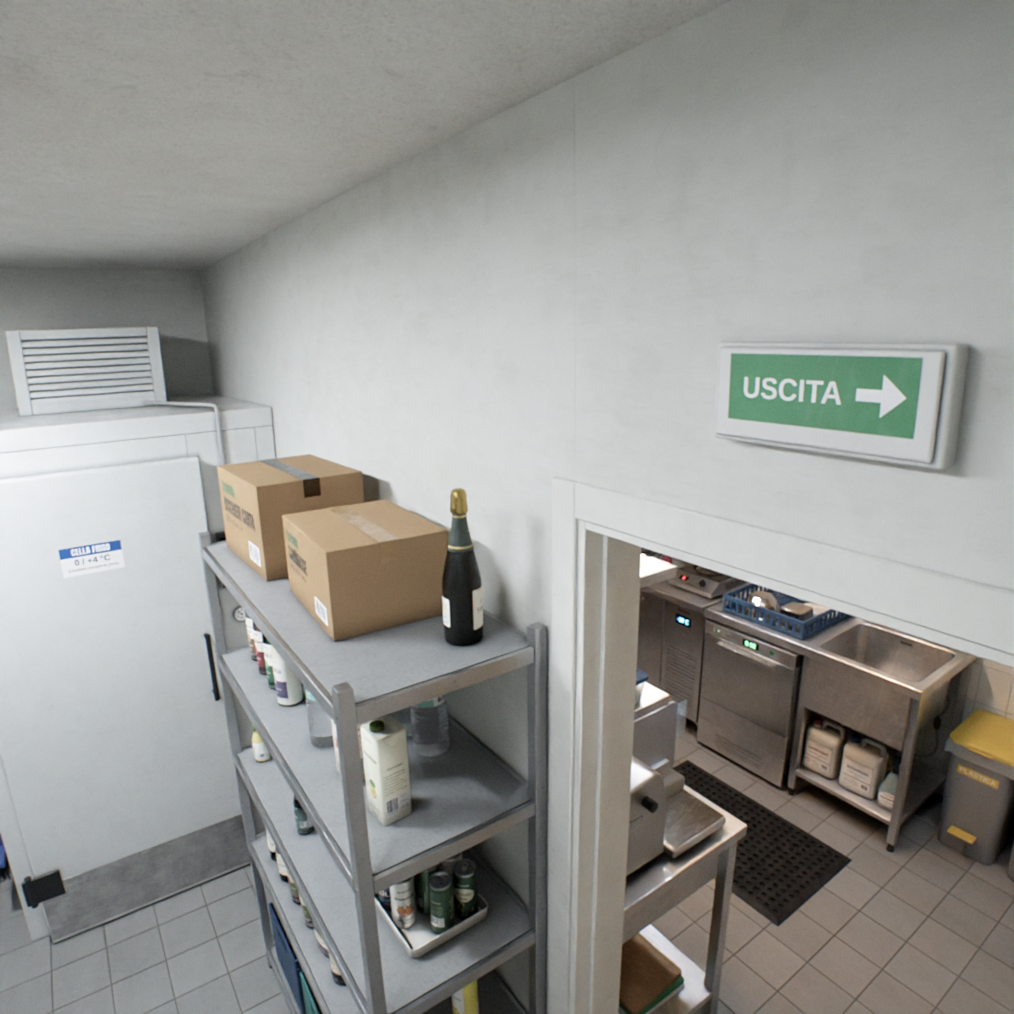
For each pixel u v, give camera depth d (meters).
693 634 3.823
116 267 3.271
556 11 0.832
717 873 2.062
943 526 0.703
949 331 0.668
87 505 2.370
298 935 1.953
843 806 3.305
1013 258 0.609
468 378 1.463
